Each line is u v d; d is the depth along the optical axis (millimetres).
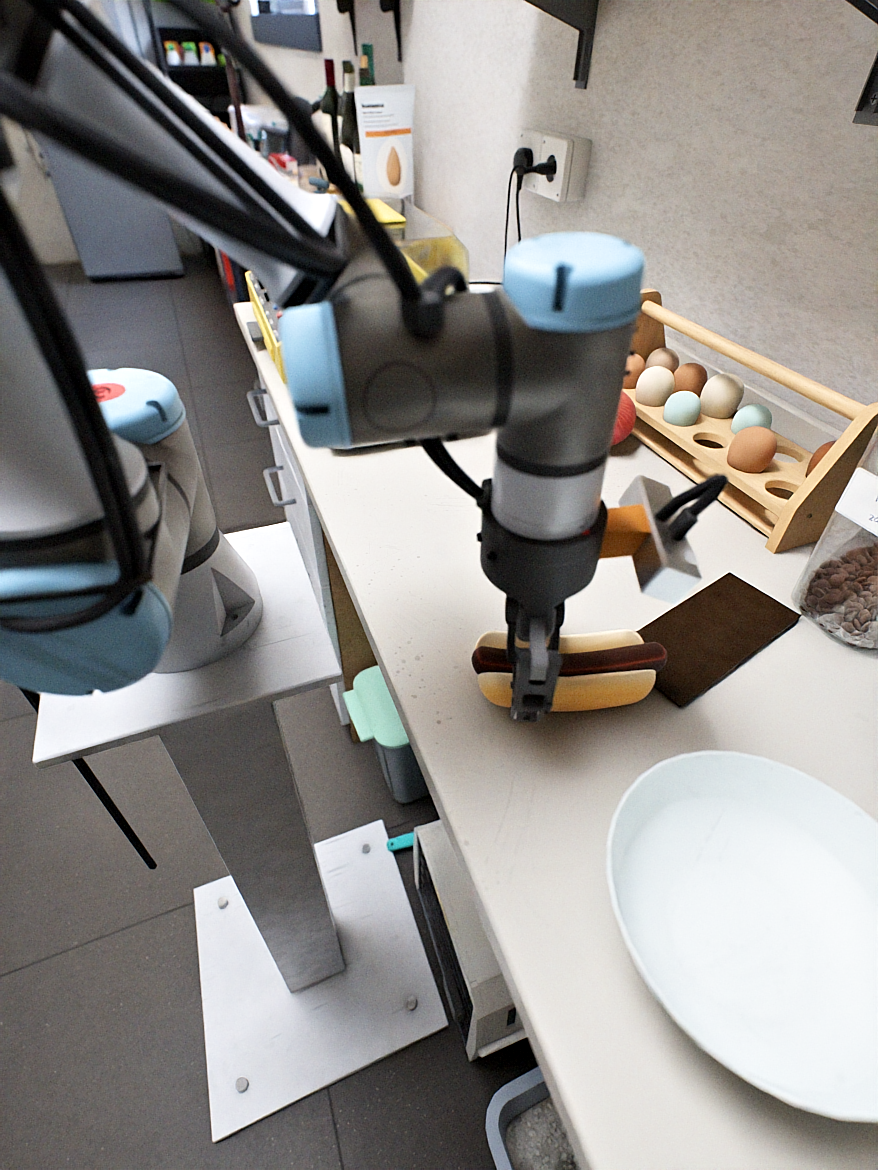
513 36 1142
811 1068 296
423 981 1085
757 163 742
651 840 376
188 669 484
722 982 333
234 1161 924
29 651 300
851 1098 273
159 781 1377
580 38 965
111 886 1209
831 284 691
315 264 227
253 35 3236
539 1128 920
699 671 495
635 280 254
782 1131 294
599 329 257
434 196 1630
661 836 379
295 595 552
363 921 1155
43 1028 1041
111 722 448
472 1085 991
